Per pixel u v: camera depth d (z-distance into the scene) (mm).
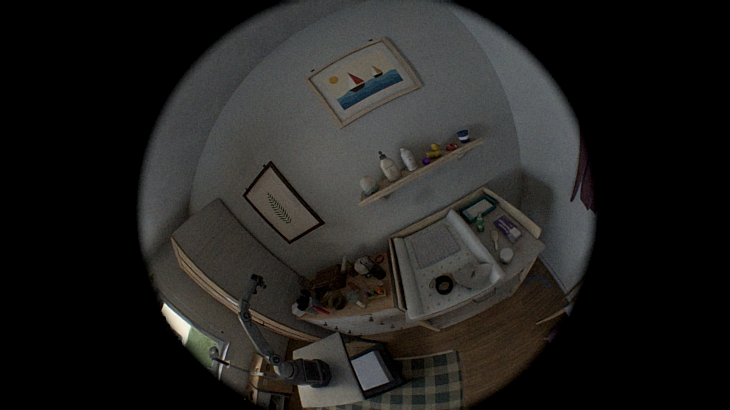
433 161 646
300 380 315
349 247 1102
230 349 657
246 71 383
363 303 785
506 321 585
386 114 636
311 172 795
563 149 240
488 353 465
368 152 743
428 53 420
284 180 794
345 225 991
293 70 471
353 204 907
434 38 348
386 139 706
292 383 297
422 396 397
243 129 615
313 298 949
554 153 328
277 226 989
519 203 900
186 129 317
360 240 1063
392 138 702
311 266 1247
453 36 307
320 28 321
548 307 334
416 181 828
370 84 542
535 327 319
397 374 639
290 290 1109
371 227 1000
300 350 674
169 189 429
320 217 957
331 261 1197
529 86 238
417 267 735
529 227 426
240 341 881
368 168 790
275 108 582
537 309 421
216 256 649
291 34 308
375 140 709
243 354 755
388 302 709
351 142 714
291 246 1112
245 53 247
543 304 399
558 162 319
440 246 744
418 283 652
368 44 402
